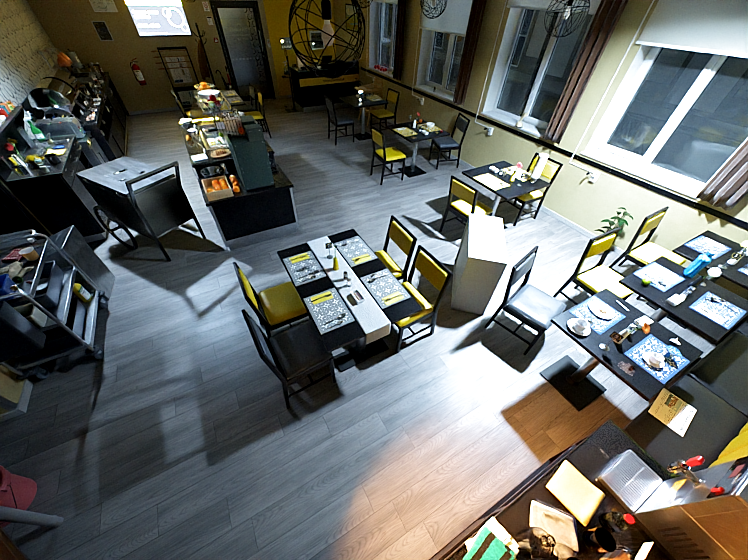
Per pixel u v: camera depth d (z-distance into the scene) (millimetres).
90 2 6132
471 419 2436
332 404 2495
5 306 2003
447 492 2084
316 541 1888
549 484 1367
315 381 2455
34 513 1773
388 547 1876
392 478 2134
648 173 3534
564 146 4154
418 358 2820
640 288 2496
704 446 1919
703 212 3180
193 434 2310
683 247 2908
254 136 3169
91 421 2363
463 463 2211
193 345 2865
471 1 4613
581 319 2164
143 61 7012
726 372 2293
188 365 2717
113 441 2266
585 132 3870
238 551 1848
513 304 2724
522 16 4293
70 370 2661
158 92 7473
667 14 2929
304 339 2402
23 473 2114
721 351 2429
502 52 4563
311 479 2119
